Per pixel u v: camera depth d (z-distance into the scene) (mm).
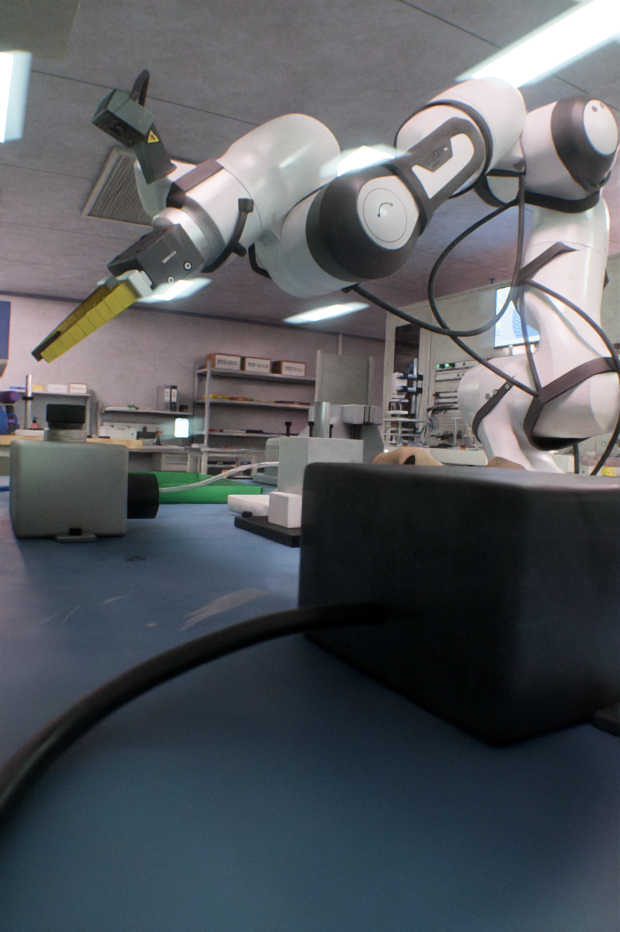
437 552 154
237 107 2854
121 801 110
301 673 182
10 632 201
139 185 595
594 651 148
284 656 196
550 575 138
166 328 7839
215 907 84
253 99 2776
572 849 100
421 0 2024
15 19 721
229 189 557
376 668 176
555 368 747
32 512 380
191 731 141
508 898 88
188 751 131
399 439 4815
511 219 4140
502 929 81
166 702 156
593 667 149
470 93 690
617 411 717
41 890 84
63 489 388
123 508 407
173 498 627
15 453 383
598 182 759
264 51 2388
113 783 116
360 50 2355
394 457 527
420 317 5731
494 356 4906
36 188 3873
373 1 2047
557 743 141
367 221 533
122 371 7623
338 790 119
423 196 571
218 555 362
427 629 157
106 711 133
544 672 140
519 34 2166
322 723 149
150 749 131
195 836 101
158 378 7845
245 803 112
